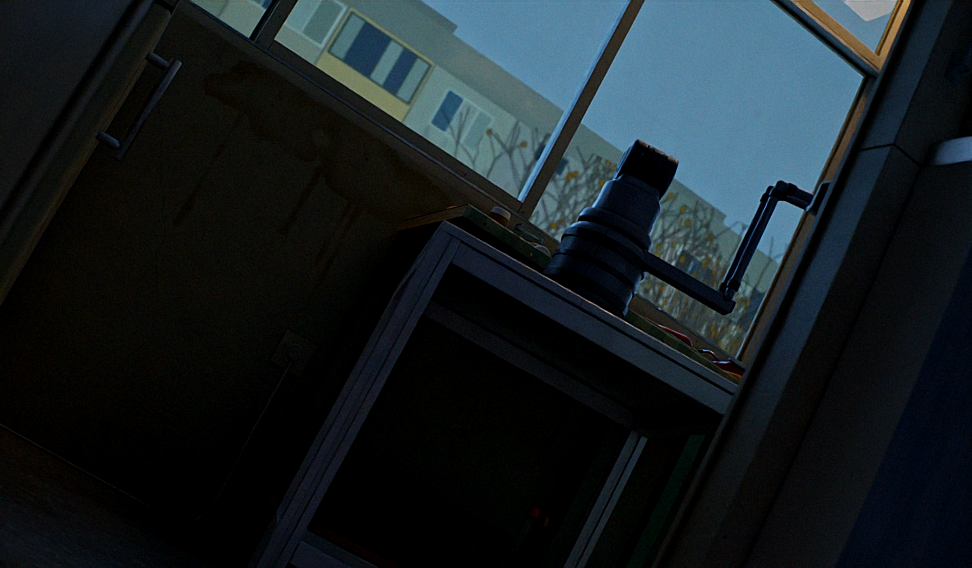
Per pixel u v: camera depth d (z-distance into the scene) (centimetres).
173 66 211.7
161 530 228.4
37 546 136.2
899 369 120.6
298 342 275.8
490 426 293.8
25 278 254.4
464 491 290.8
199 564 207.9
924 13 142.9
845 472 119.4
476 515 250.9
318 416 272.2
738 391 133.8
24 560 123.6
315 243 278.9
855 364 127.5
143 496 262.5
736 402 133.3
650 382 210.3
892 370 121.5
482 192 295.6
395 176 286.5
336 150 281.3
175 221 267.0
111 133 262.1
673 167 218.3
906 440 116.8
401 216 286.8
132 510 235.0
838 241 133.7
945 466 118.7
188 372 267.1
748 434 129.0
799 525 121.2
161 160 266.1
